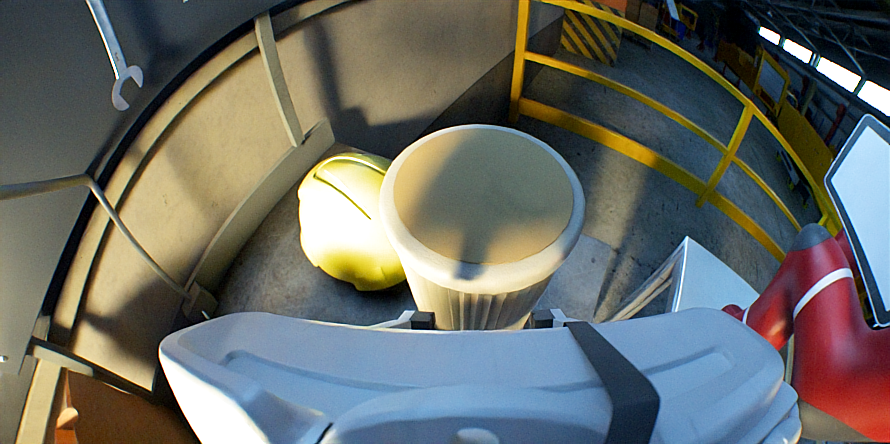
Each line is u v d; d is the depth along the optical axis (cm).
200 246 44.9
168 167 29.9
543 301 48.1
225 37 27.7
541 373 6.4
